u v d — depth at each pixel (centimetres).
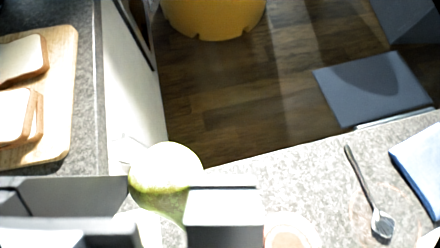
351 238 28.2
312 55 148.9
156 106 98.5
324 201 29.9
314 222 28.9
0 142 28.2
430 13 121.7
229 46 150.8
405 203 29.9
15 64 34.5
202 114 131.1
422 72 144.9
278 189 30.4
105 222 5.1
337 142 33.1
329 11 165.0
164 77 140.7
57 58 36.5
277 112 132.2
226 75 141.8
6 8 43.3
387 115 131.7
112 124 45.1
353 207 29.6
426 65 147.2
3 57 35.0
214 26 137.7
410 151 31.4
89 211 10.5
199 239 5.7
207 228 5.5
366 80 141.3
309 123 129.7
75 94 35.7
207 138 125.5
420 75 143.9
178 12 134.5
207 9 124.3
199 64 144.8
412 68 146.0
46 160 30.1
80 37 40.3
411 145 31.8
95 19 43.1
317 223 28.8
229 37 150.8
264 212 29.3
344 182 30.9
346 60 147.7
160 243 27.7
